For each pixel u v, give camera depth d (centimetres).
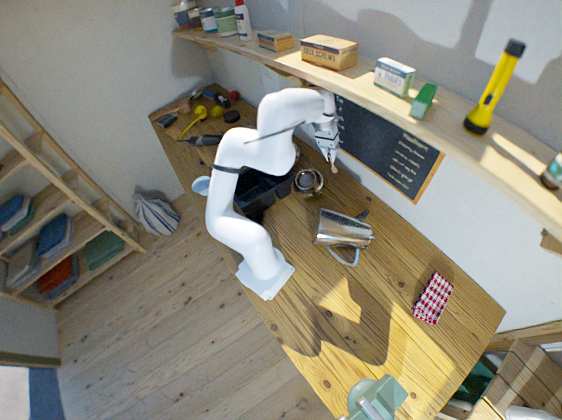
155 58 125.9
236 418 107.2
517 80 27.4
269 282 61.5
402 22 38.9
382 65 37.2
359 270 67.8
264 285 61.1
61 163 125.4
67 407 106.4
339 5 48.0
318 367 53.1
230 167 48.5
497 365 63.3
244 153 44.3
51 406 105.6
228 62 124.6
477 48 30.2
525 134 29.9
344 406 46.3
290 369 122.6
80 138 125.6
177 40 126.4
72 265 158.6
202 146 114.2
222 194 50.4
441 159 50.7
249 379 120.9
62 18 77.8
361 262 69.2
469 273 60.4
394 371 49.6
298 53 57.0
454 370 46.3
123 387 118.3
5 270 121.9
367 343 55.1
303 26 62.7
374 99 38.5
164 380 121.9
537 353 42.2
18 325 109.6
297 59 54.0
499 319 51.0
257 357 128.6
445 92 39.1
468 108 35.3
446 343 51.0
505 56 20.5
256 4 72.3
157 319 147.5
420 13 34.6
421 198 64.7
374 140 67.8
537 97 25.9
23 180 111.6
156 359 130.3
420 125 32.9
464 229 55.3
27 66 79.9
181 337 139.0
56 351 129.4
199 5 108.5
